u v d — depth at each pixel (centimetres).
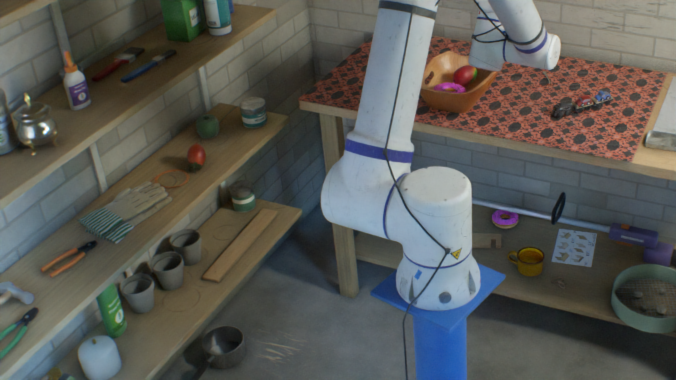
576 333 305.5
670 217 322.3
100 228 224.2
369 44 312.5
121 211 230.6
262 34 309.0
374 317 314.4
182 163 256.2
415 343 208.3
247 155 260.9
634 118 262.8
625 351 297.2
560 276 306.4
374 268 338.6
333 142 285.9
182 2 232.7
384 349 300.3
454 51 306.1
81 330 247.0
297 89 340.7
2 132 186.6
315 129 361.5
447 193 182.2
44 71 215.2
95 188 241.9
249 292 327.1
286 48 326.6
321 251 348.3
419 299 192.0
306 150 357.7
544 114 265.7
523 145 252.7
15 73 206.3
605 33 293.6
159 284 266.8
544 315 313.9
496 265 312.3
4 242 213.1
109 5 232.7
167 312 255.6
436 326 189.8
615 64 295.7
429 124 262.0
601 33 294.2
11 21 166.9
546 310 316.2
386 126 188.8
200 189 244.0
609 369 290.1
